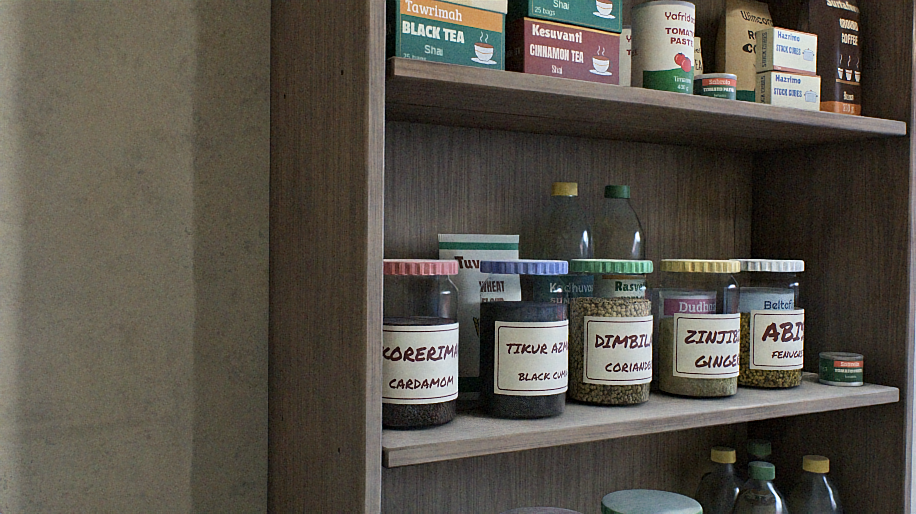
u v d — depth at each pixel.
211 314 1.004
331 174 0.857
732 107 1.019
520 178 1.198
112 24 0.943
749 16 1.288
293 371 0.954
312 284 0.903
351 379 0.815
